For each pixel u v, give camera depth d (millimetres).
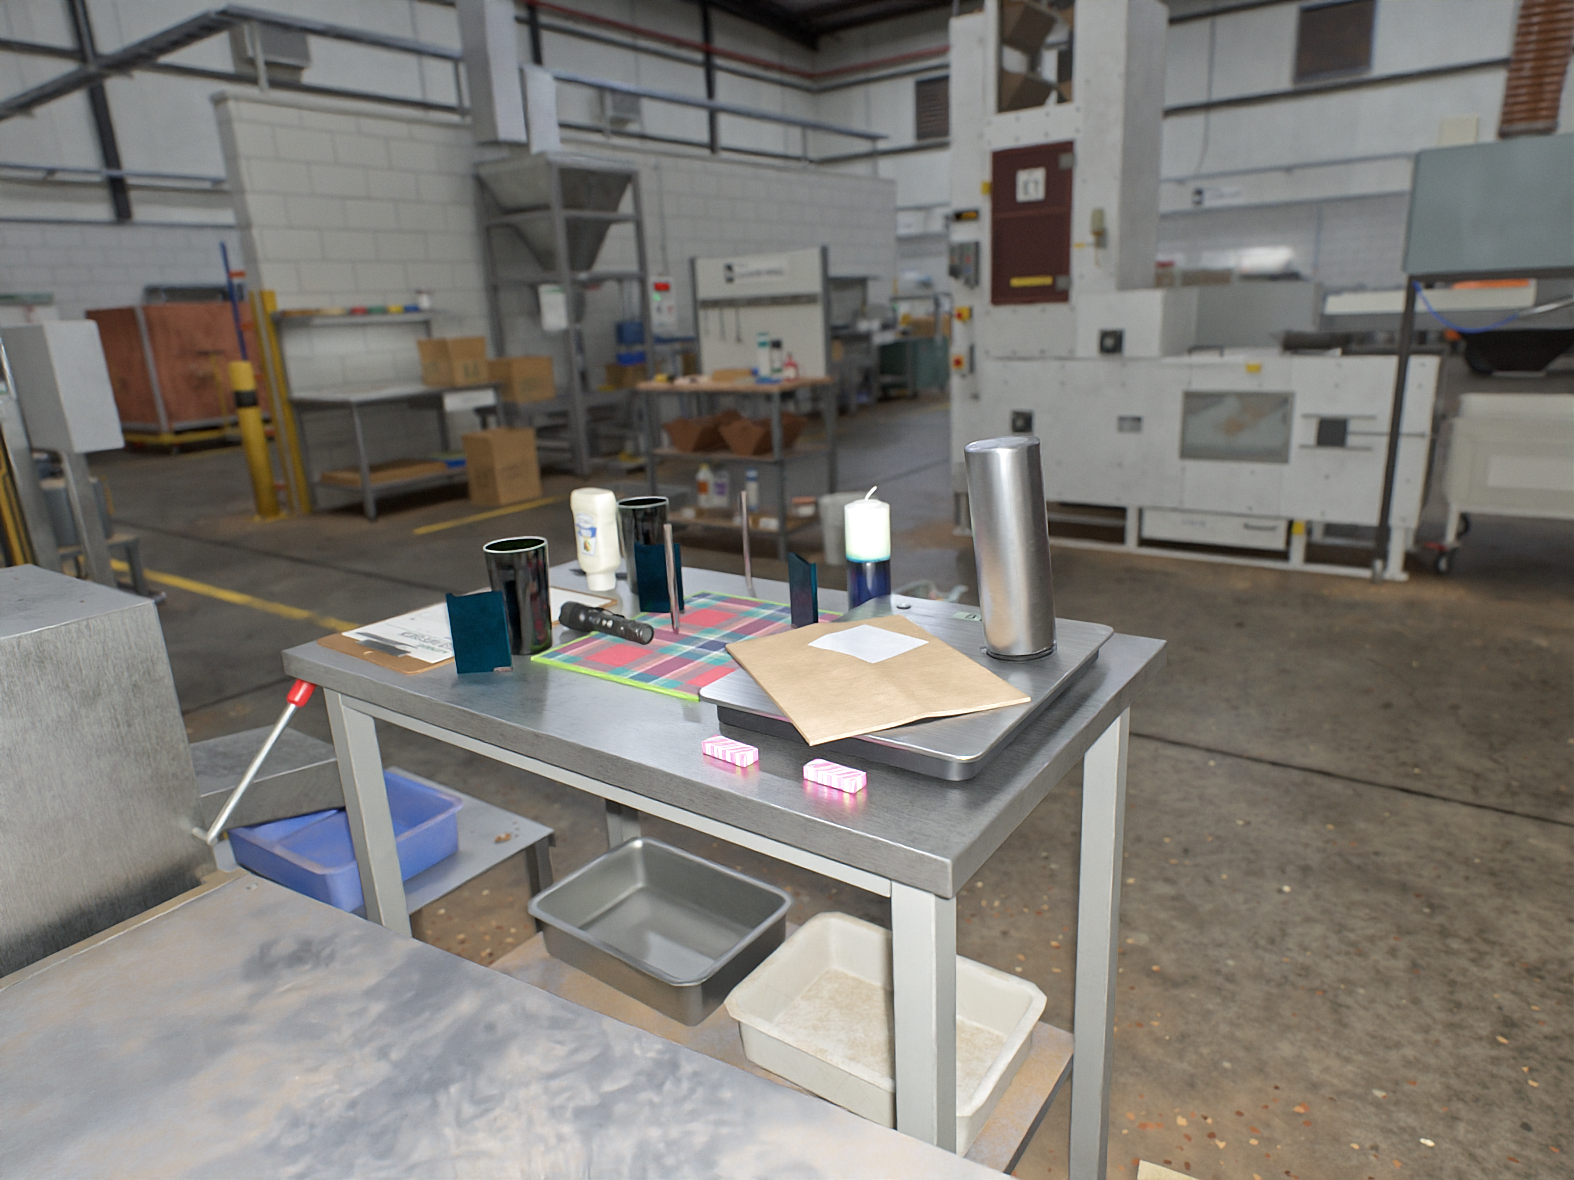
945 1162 681
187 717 3343
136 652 1234
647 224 9188
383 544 5801
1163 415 4610
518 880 2283
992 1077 1139
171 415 10264
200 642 4142
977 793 814
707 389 4926
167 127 12725
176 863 1305
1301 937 1953
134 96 12388
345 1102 832
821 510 4834
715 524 5149
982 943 1982
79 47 11863
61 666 1171
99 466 9892
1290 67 17992
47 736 1168
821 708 899
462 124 7490
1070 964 1908
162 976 1080
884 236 12543
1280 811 2418
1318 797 2474
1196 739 2821
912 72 21972
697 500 6658
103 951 1156
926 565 4778
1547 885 2079
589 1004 1418
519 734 994
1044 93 4565
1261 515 4471
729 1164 707
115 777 1233
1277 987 1818
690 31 20081
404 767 2889
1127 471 4774
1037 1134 1527
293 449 6761
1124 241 4604
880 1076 1149
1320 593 4065
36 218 11725
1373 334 17932
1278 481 4394
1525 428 3943
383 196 7065
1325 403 4209
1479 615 3716
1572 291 3622
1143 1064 1654
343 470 6829
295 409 6663
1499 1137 1482
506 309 8036
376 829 1325
